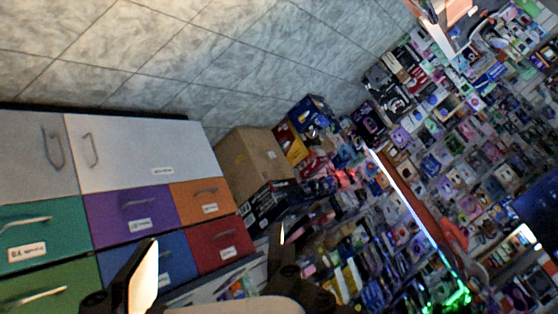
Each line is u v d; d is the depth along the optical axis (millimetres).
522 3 1856
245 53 2081
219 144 2632
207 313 144
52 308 1016
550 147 4238
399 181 4475
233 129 2627
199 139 2003
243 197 2441
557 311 3318
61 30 1309
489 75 3435
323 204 3003
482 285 3527
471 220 4391
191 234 1539
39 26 1251
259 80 2383
